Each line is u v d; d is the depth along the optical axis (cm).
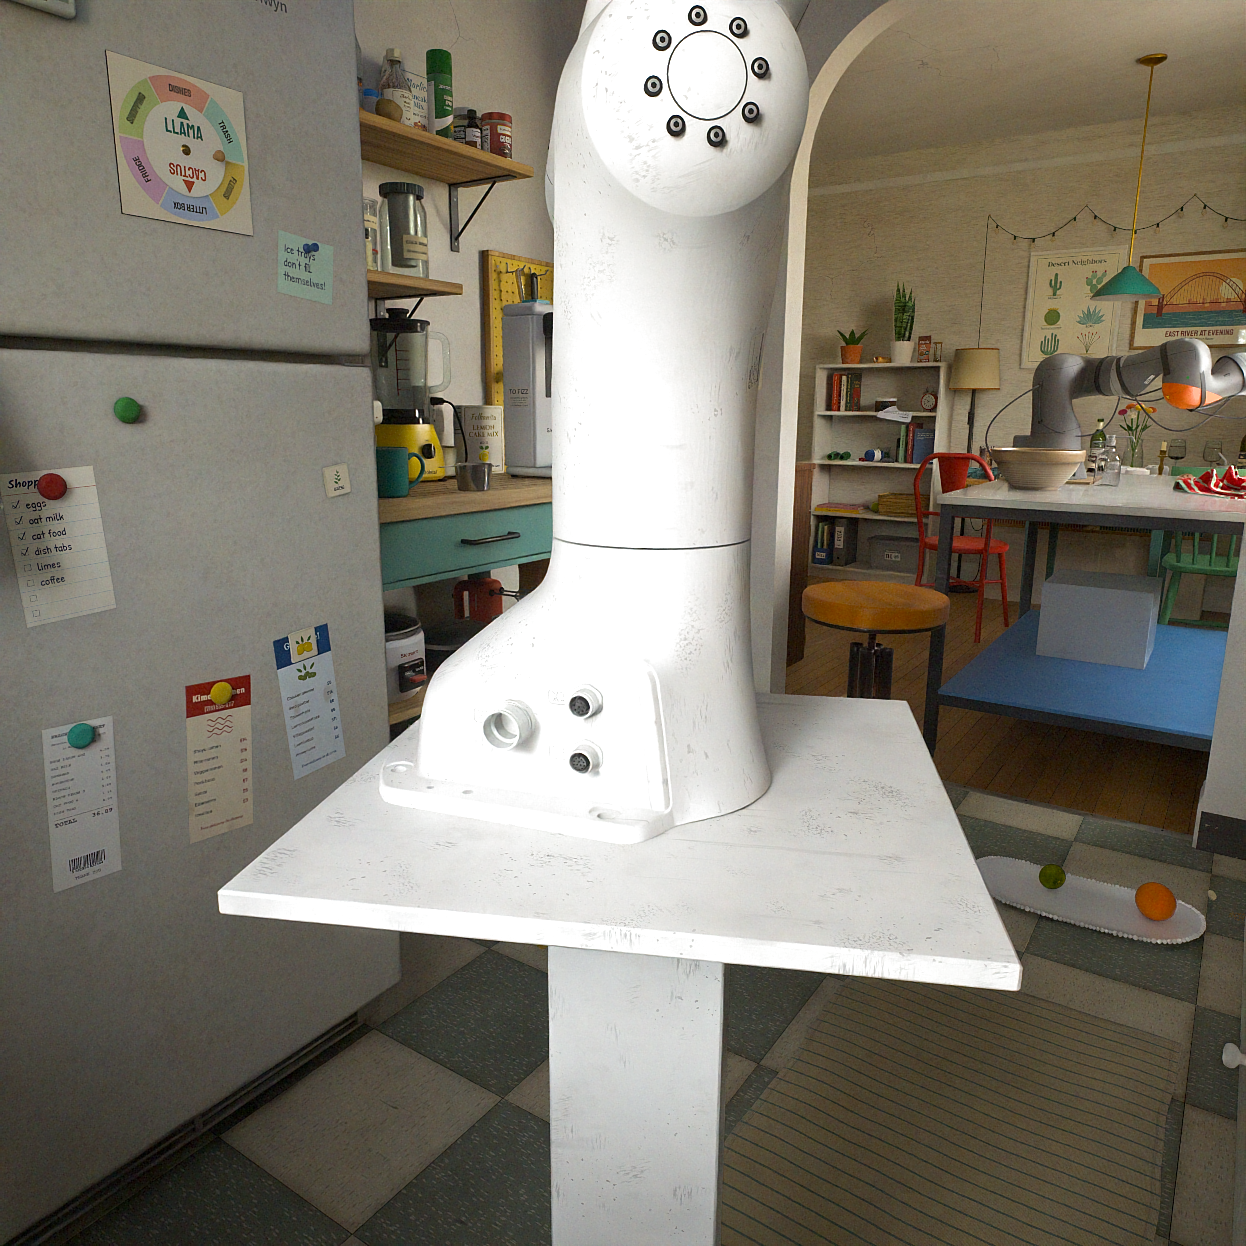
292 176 124.2
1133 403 472.1
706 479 46.3
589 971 52.6
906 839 46.5
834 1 250.5
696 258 40.3
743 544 49.2
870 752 58.2
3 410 99.2
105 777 113.3
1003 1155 138.5
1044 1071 156.2
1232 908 208.8
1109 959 189.0
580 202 40.5
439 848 45.1
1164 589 498.0
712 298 42.2
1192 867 227.4
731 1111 147.4
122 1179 129.1
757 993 177.2
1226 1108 148.9
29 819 106.6
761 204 39.1
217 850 127.5
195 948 126.6
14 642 102.9
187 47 110.5
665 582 46.8
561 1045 53.9
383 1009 171.6
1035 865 223.9
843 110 489.5
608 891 41.3
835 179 592.9
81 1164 116.9
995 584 545.3
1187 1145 141.3
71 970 112.8
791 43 36.8
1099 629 321.6
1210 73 431.7
